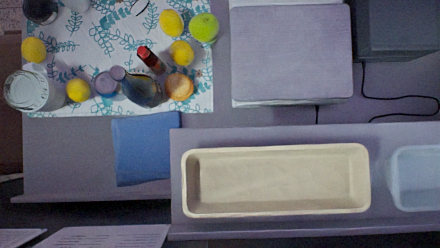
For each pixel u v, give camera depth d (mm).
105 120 898
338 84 785
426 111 898
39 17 872
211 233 504
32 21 870
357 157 526
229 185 539
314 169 540
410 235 572
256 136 557
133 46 901
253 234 504
